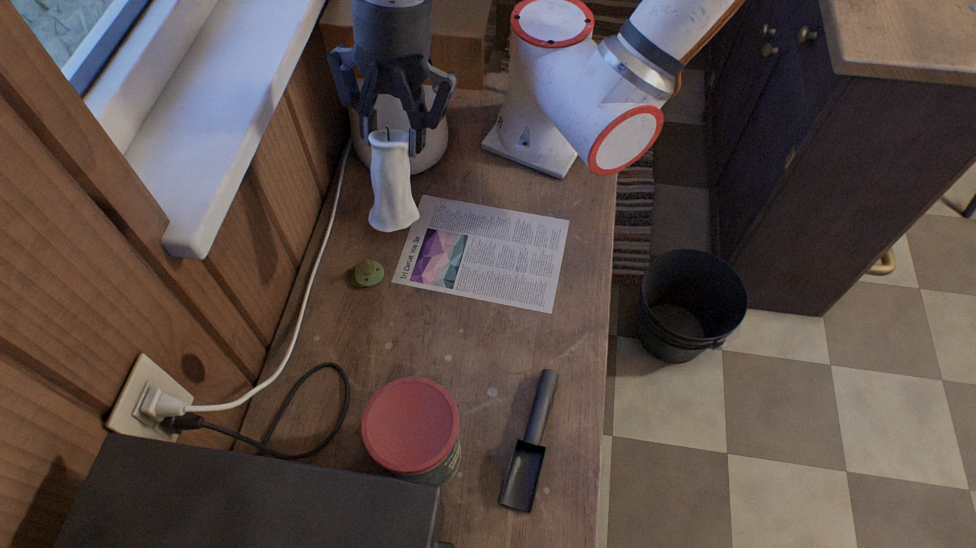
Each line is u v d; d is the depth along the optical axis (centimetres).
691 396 172.3
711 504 157.2
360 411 79.8
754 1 178.8
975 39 111.0
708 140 208.0
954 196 208.5
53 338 46.3
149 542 42.5
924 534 153.0
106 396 53.0
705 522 154.9
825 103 120.3
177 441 65.1
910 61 108.1
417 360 83.5
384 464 64.1
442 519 49.7
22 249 42.5
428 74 61.4
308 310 87.7
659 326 159.6
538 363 83.1
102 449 46.0
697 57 246.6
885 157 128.9
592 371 82.4
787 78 142.4
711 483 159.9
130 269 54.0
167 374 60.4
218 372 71.9
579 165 101.5
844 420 168.3
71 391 49.5
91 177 47.9
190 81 69.1
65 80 44.2
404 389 68.5
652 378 175.2
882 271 172.0
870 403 170.7
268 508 43.6
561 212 96.5
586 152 80.5
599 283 89.6
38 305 44.5
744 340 181.2
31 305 43.9
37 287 44.2
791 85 139.4
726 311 170.0
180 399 63.3
